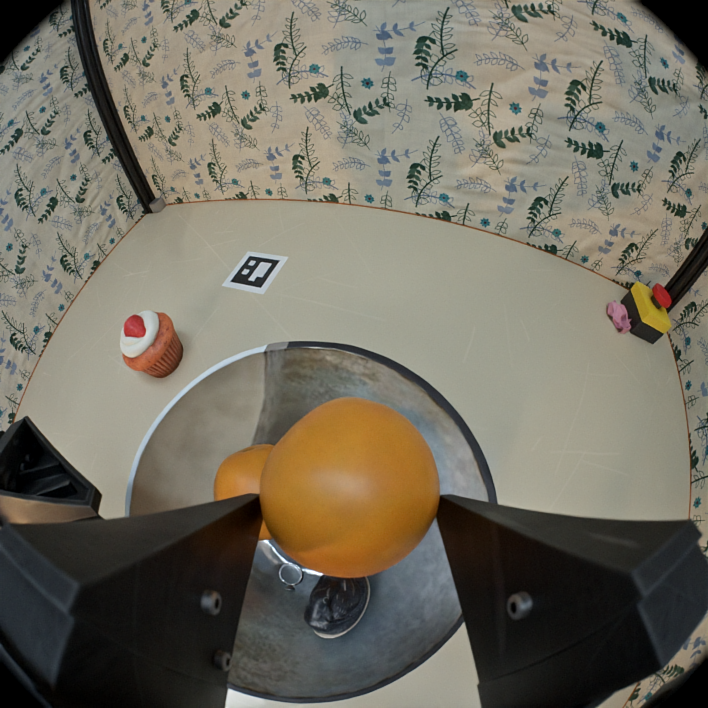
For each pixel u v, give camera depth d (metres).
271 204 0.448
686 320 0.233
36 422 0.261
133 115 0.290
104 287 0.390
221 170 0.412
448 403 0.173
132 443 0.251
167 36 0.154
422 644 0.112
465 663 0.139
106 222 0.409
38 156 0.171
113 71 0.182
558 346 0.285
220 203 0.473
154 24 0.122
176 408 0.179
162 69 0.213
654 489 0.183
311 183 0.408
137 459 0.153
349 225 0.399
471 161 0.298
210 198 0.477
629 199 0.216
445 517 0.093
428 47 0.177
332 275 0.348
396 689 0.132
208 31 0.166
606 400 0.247
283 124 0.318
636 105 0.102
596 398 0.250
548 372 0.270
